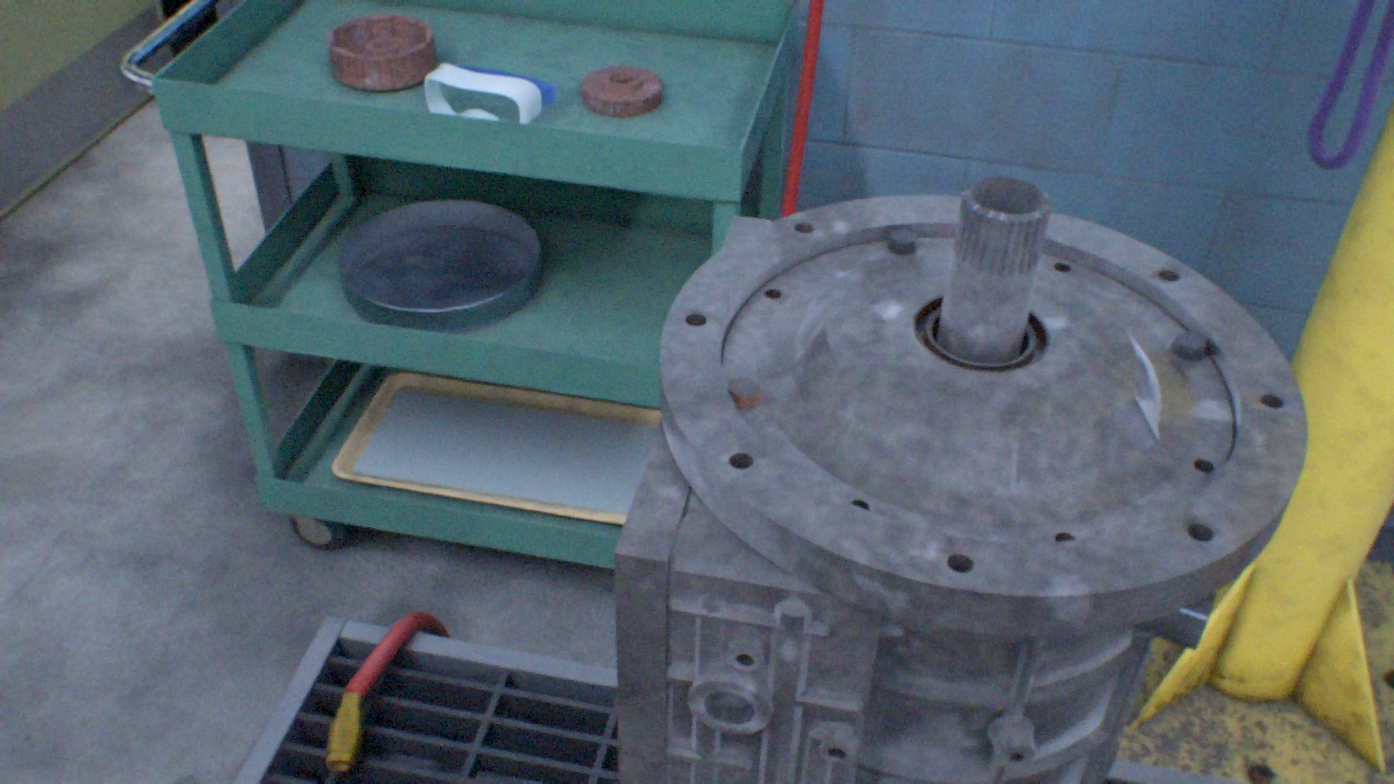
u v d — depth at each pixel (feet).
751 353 2.050
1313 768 6.491
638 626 1.869
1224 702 6.789
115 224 10.147
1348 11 6.126
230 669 6.892
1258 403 1.939
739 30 6.535
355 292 6.545
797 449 1.880
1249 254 6.997
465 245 7.175
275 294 6.799
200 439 8.268
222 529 7.671
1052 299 2.041
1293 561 6.158
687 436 1.852
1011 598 1.641
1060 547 1.702
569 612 7.246
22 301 9.349
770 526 1.739
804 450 1.877
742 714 1.926
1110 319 2.020
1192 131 6.639
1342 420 5.642
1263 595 6.355
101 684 6.798
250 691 6.786
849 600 1.723
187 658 6.941
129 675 6.846
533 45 6.486
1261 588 6.344
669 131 5.842
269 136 5.676
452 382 8.024
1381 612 7.290
